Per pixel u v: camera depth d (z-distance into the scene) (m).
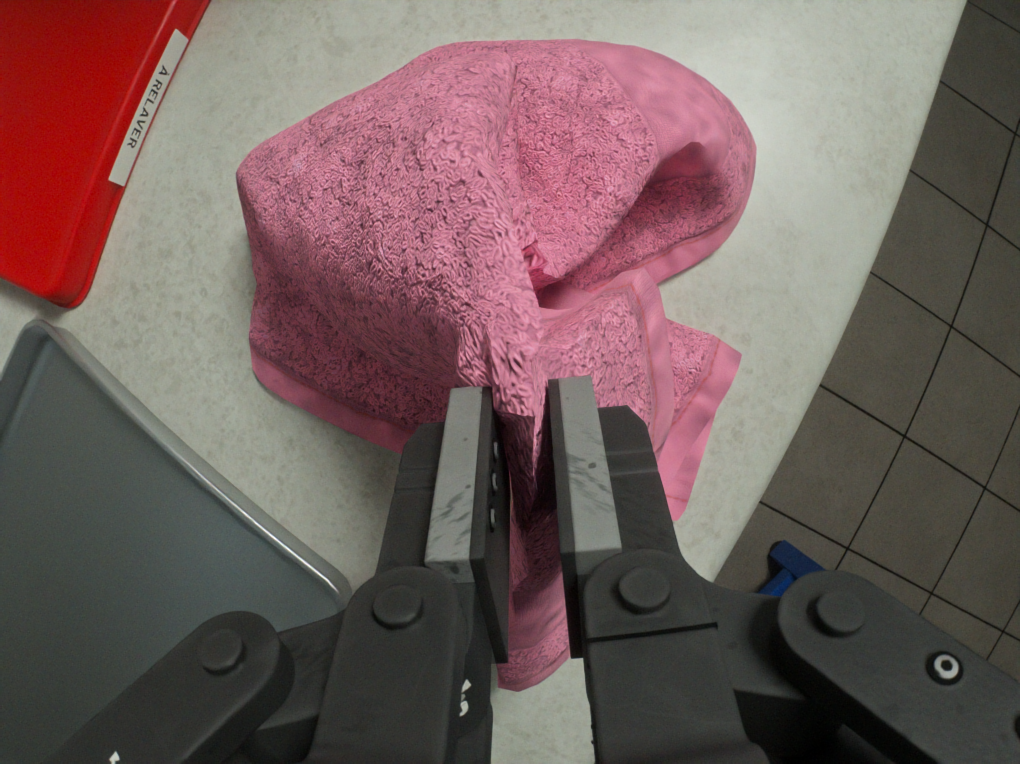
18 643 0.232
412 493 0.081
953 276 1.054
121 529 0.226
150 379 0.228
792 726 0.053
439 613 0.058
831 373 1.075
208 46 0.227
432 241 0.104
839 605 0.050
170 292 0.227
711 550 0.212
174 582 0.224
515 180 0.149
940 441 1.056
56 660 0.230
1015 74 1.037
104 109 0.213
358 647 0.056
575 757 0.215
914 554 1.059
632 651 0.052
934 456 1.058
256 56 0.225
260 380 0.219
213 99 0.227
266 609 0.221
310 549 0.220
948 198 1.054
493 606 0.070
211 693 0.051
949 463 1.055
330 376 0.216
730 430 0.211
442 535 0.069
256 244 0.206
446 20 0.219
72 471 0.228
